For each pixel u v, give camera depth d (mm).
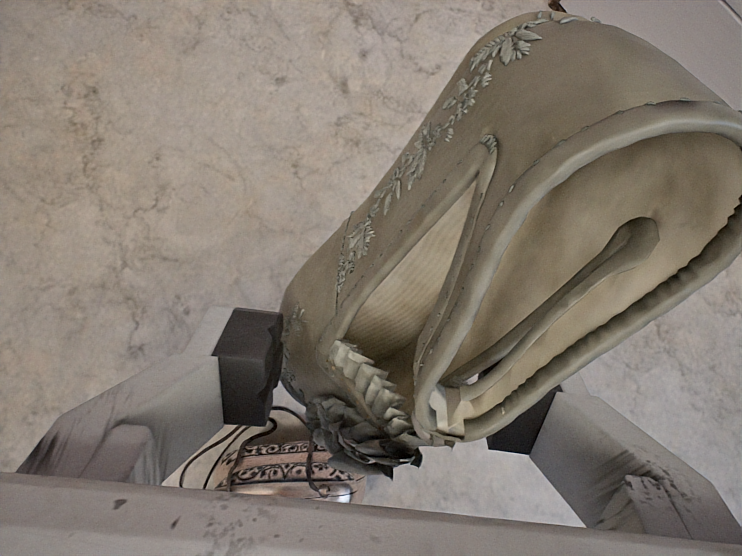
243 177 297
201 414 85
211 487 263
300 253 290
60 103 298
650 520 63
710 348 295
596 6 304
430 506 268
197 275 284
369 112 310
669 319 297
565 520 271
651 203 68
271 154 301
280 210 294
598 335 63
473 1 330
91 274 280
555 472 88
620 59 52
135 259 283
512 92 57
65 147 293
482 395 74
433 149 72
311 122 306
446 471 272
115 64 305
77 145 294
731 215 53
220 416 90
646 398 287
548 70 55
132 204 289
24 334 272
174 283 282
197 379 80
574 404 82
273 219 293
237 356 84
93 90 301
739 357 295
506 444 93
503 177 54
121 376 271
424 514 54
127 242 285
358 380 82
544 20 64
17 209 284
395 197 80
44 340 272
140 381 76
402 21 324
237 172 297
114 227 286
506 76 60
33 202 286
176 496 52
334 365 88
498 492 272
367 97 312
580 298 68
